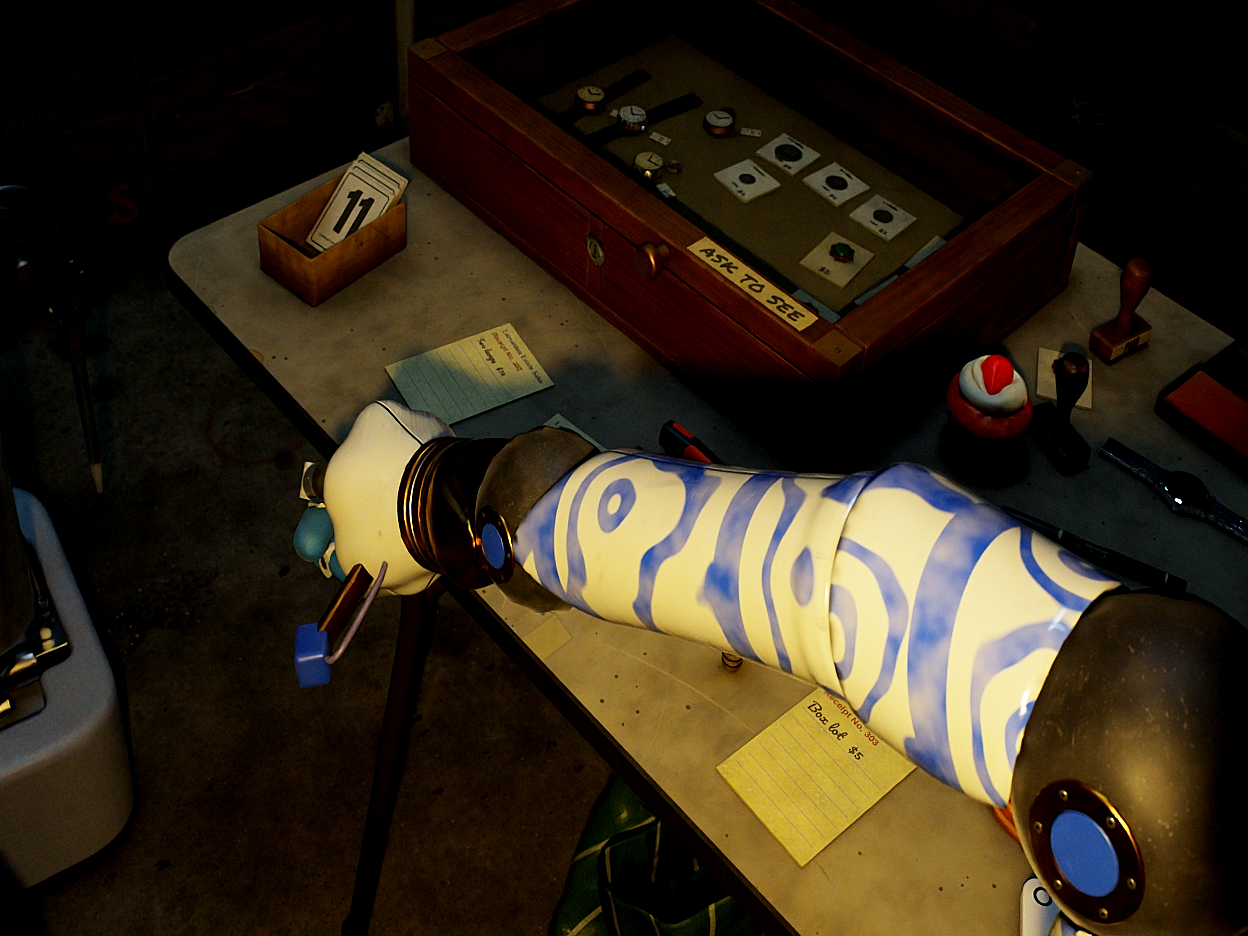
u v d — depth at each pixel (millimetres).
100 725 1689
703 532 574
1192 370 1307
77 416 2334
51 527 1892
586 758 1955
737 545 557
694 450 1152
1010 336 1345
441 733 1962
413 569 781
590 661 1029
